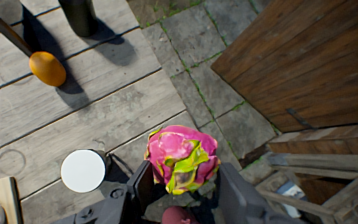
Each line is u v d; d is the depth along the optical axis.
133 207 0.069
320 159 0.842
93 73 0.309
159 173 0.101
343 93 0.749
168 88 0.325
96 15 0.319
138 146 0.308
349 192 0.682
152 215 1.067
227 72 1.110
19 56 0.296
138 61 0.322
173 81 1.160
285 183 0.997
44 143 0.289
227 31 1.243
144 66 0.323
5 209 0.264
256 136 1.202
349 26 0.578
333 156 0.809
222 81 1.202
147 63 0.324
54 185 0.286
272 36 0.763
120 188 0.072
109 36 0.319
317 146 0.886
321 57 0.700
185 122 0.323
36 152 0.286
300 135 1.023
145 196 0.084
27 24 0.281
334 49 0.652
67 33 0.309
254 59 0.909
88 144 0.298
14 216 0.265
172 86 0.326
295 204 0.769
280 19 0.693
